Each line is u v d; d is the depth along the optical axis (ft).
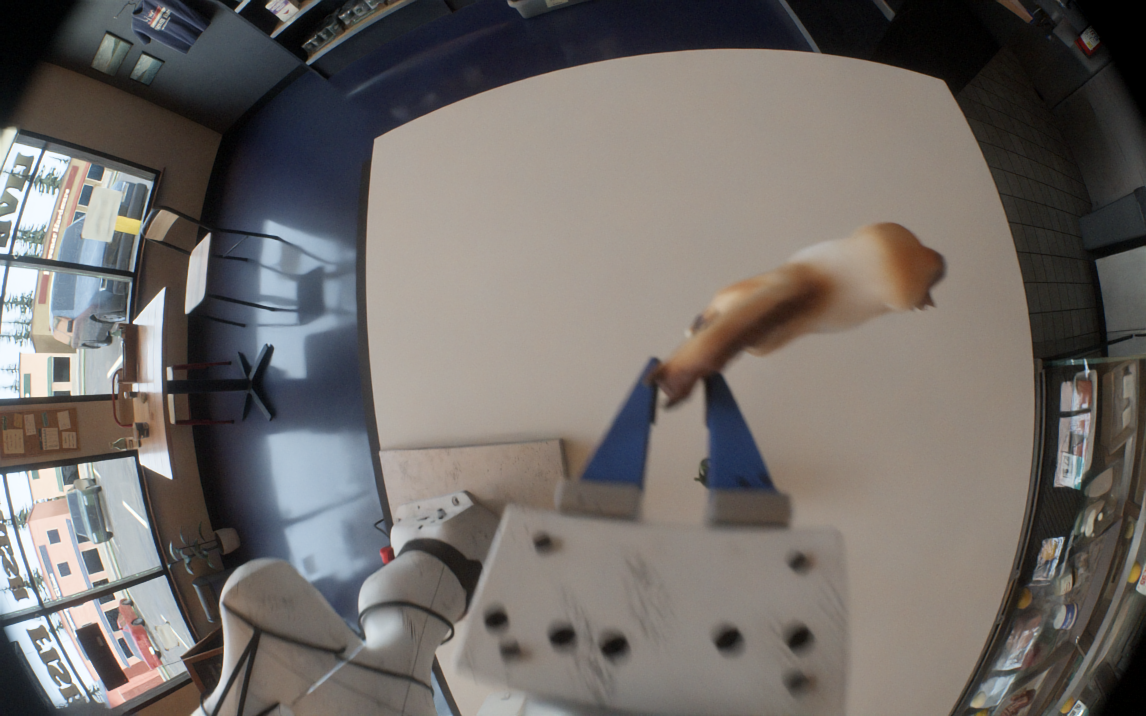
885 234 0.428
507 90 1.754
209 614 4.320
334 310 4.850
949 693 1.071
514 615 0.306
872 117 1.313
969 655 1.073
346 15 3.803
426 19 4.542
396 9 3.997
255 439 5.416
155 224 2.943
